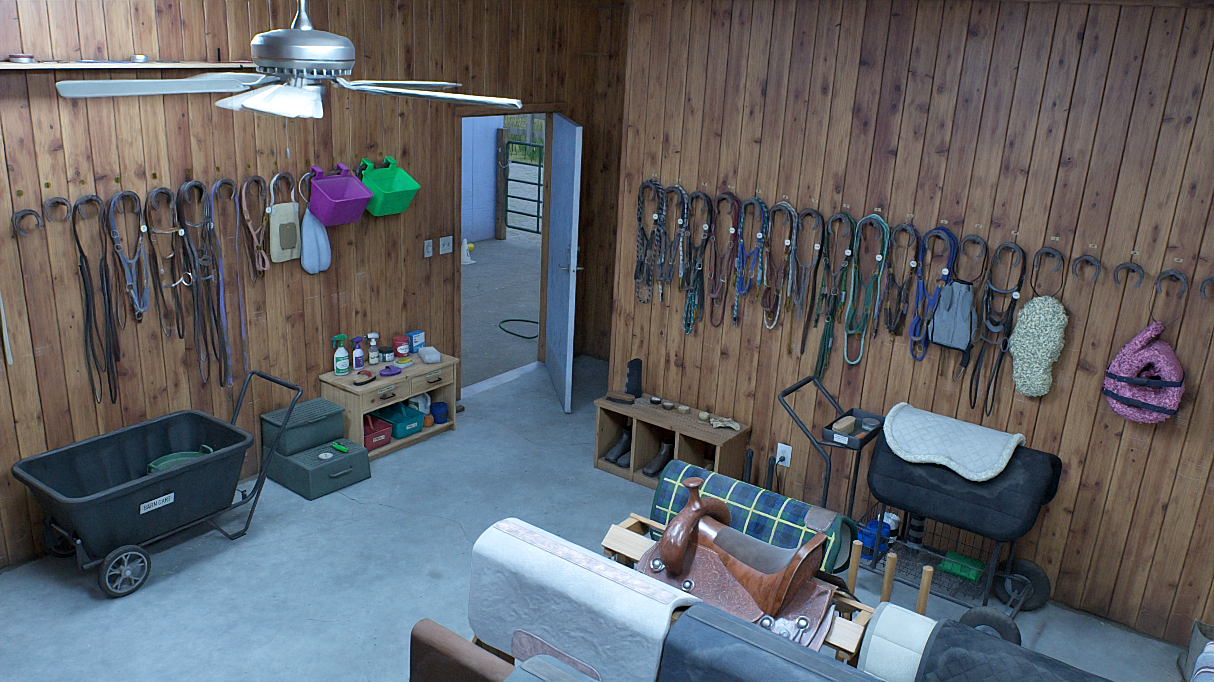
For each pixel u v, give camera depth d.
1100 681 2.586
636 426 5.792
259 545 4.973
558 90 7.156
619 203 5.927
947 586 4.947
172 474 4.504
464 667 2.636
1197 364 4.220
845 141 4.968
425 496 5.588
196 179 4.980
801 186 5.173
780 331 5.451
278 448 5.562
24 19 4.145
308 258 5.592
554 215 7.222
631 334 6.102
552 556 3.004
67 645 4.105
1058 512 4.736
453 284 6.725
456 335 6.844
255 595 4.544
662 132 5.624
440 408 6.385
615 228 7.681
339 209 5.447
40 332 4.511
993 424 4.835
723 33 5.245
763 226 5.319
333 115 5.581
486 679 2.589
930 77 4.637
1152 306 4.281
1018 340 4.555
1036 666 2.639
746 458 5.550
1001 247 4.549
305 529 5.155
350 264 5.939
